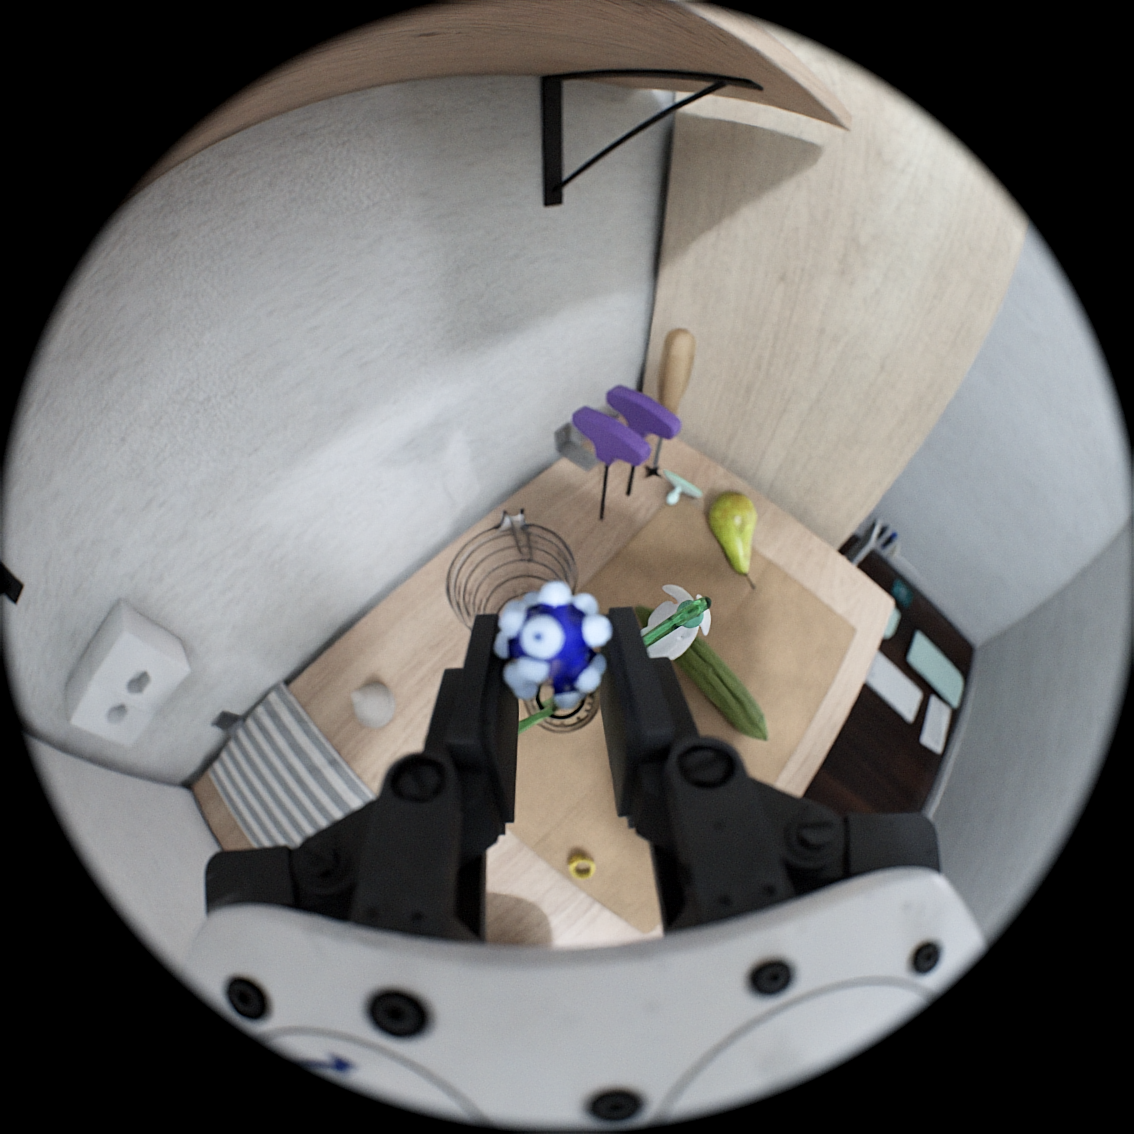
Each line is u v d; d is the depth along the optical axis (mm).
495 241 279
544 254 324
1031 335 460
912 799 956
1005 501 856
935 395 279
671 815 52
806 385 403
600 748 371
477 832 58
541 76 157
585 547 489
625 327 498
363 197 174
